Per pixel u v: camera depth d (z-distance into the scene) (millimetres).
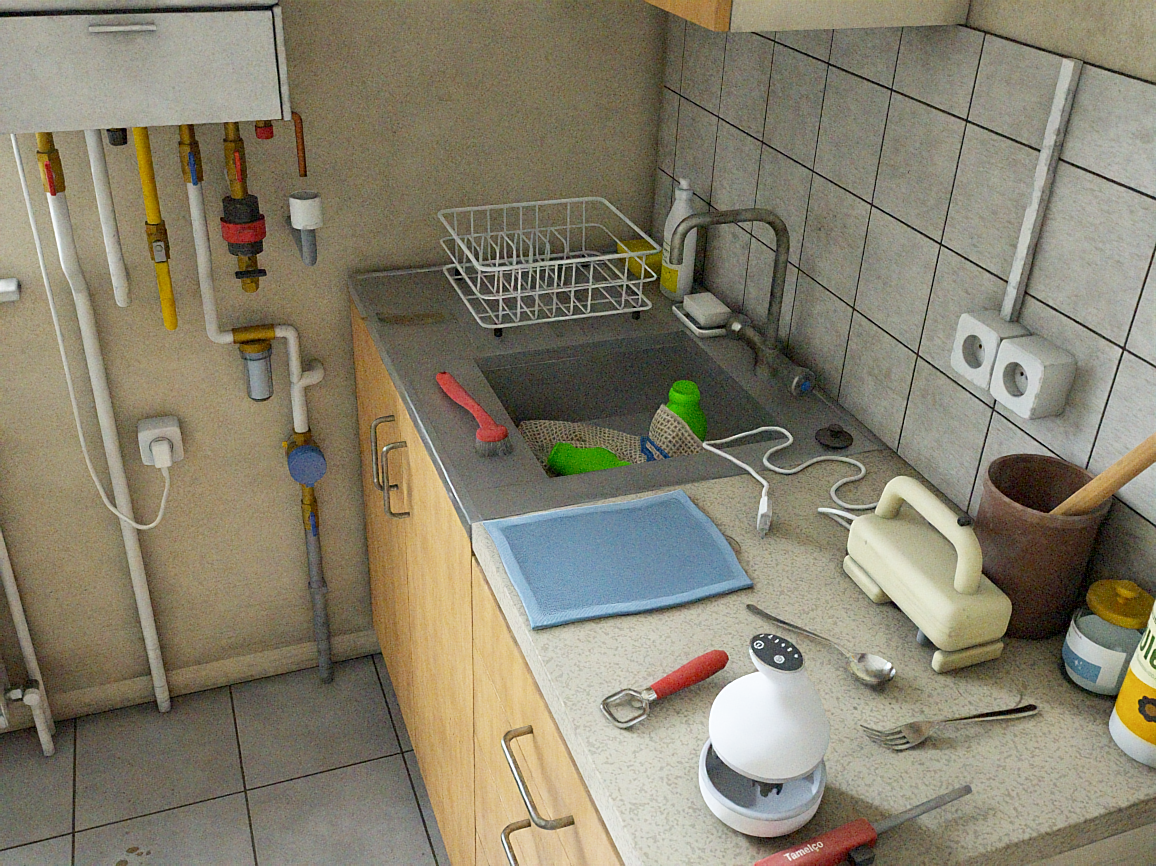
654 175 2120
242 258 1782
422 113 1906
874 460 1494
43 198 1757
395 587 1988
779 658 885
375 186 1938
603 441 1758
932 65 1324
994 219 1264
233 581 2225
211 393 2016
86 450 1890
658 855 930
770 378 1695
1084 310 1158
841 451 1511
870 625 1197
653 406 1893
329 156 1885
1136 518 1134
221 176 1838
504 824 1407
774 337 1671
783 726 906
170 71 1456
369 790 2116
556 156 2031
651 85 2030
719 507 1382
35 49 1389
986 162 1262
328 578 2304
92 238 1813
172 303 1781
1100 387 1153
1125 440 1132
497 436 1450
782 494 1413
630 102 2031
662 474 1451
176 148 1792
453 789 1726
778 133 1671
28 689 2065
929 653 1162
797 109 1613
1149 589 1131
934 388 1410
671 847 937
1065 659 1129
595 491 1410
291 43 1777
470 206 2018
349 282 1963
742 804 961
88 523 2053
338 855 1987
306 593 2302
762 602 1224
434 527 1556
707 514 1368
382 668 2405
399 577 1927
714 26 1162
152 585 2164
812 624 1195
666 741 1041
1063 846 988
